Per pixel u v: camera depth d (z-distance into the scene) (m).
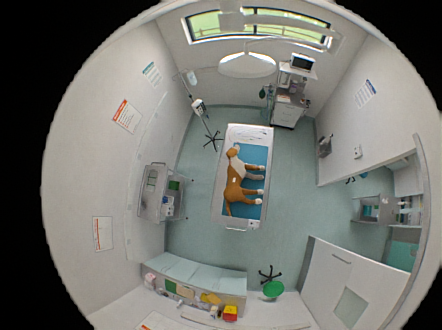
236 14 0.089
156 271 1.297
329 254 1.401
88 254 0.420
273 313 1.315
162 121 1.609
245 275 1.883
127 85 0.647
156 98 1.263
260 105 2.425
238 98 2.274
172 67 1.209
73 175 0.324
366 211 1.907
